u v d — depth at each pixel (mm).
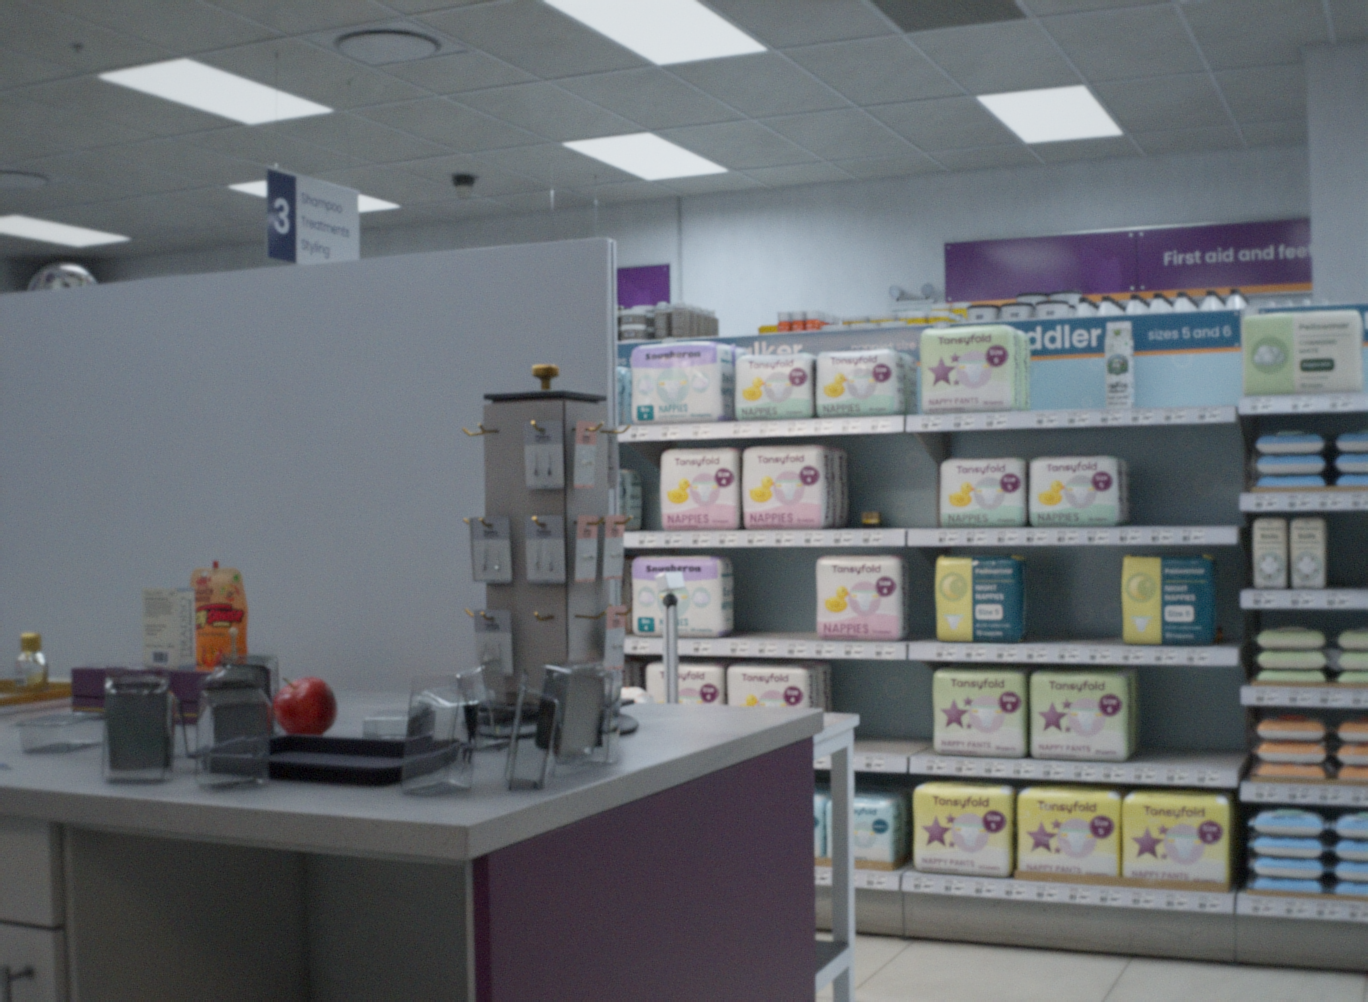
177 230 11914
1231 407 4275
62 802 1597
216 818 1518
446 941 1946
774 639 4880
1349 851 4113
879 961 4388
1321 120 7426
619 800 1671
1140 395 4755
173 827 1540
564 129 9081
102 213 11169
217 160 9640
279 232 7439
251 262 12516
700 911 1856
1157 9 6932
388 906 1978
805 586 5184
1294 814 4197
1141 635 4404
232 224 11743
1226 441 4659
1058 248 10024
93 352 2879
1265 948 4207
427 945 1957
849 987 3693
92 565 2887
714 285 10971
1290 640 4244
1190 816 4284
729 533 4857
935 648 4610
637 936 1710
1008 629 4554
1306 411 4191
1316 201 7445
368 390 2666
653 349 4977
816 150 9687
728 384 4955
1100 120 8923
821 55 7663
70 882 1668
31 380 2934
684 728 2039
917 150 9700
